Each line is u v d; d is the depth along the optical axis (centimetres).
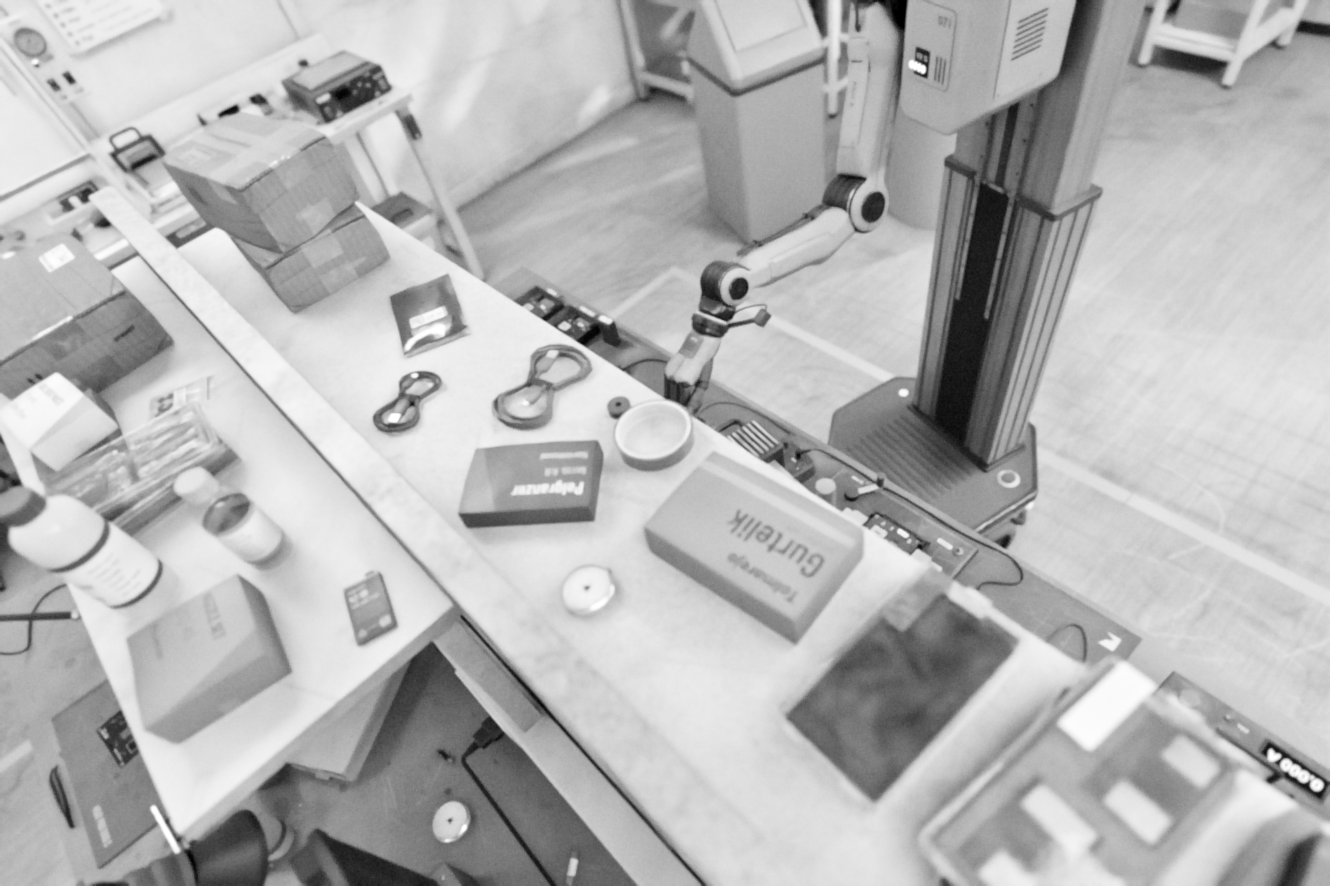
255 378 78.6
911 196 274.4
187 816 61.5
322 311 107.1
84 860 102.9
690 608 67.8
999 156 129.4
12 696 217.4
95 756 112.3
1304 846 45.5
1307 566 177.7
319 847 64.5
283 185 96.9
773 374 246.5
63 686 121.6
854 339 250.3
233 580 70.6
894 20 110.6
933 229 278.4
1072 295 246.0
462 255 296.5
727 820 44.2
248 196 94.0
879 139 120.6
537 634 54.1
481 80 324.7
